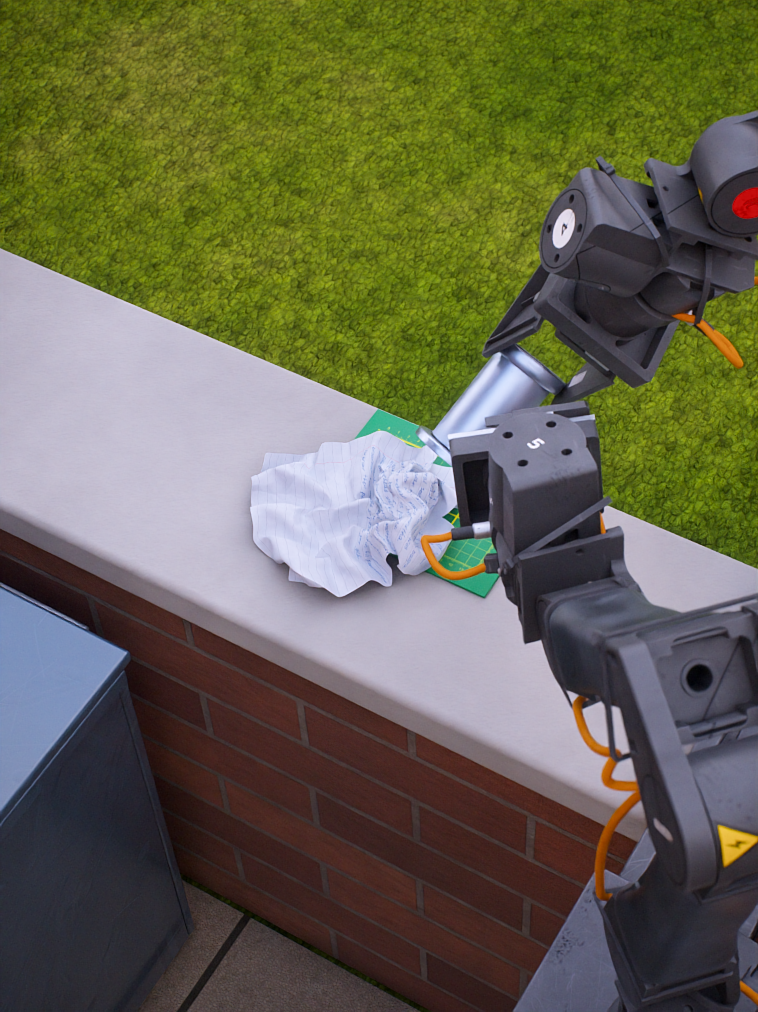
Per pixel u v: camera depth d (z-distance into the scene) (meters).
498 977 1.757
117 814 1.668
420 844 1.633
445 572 1.193
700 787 0.845
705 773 0.851
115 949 1.788
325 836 1.737
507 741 1.384
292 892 1.891
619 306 1.259
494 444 1.113
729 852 0.841
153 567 1.501
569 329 1.284
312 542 1.503
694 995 1.114
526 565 1.105
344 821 1.688
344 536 1.483
